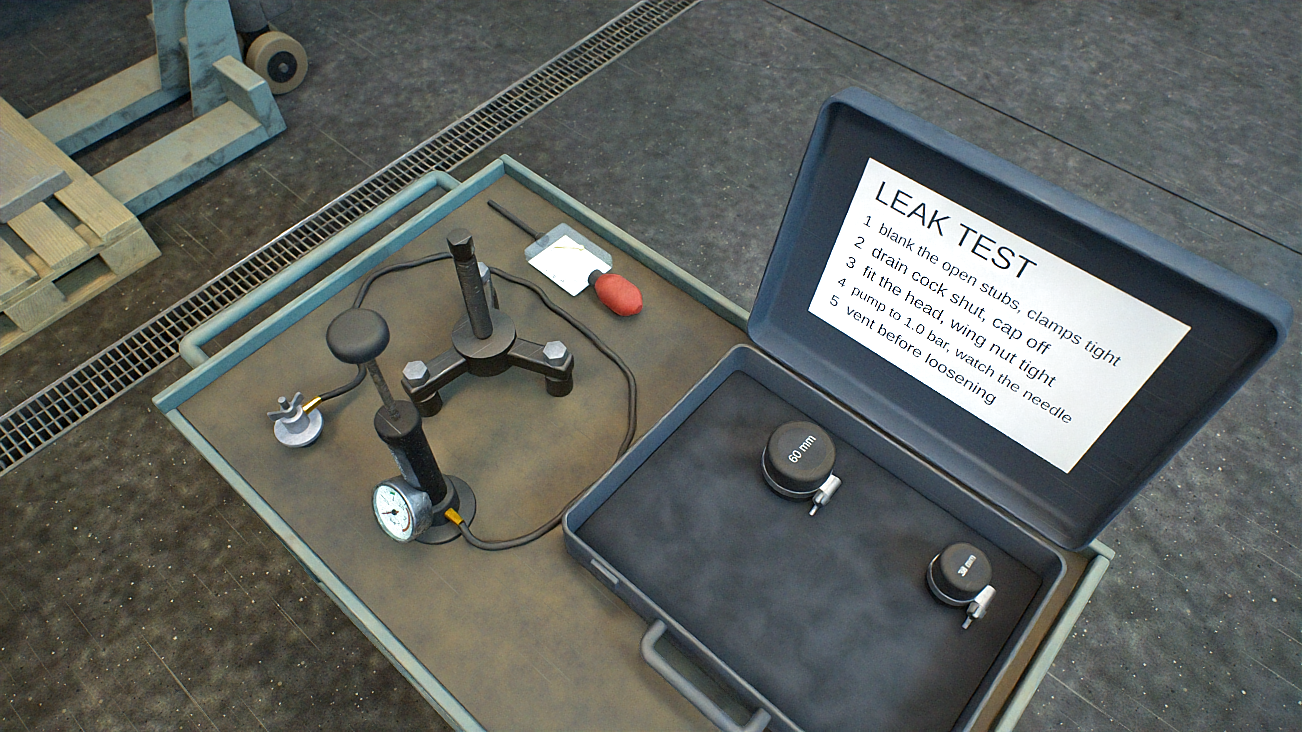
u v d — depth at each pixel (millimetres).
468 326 946
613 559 841
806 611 812
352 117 2505
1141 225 2263
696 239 2227
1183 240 2232
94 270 2133
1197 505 1791
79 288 2099
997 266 744
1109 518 750
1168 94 2582
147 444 1866
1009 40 2738
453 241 808
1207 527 1762
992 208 723
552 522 872
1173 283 657
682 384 981
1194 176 2373
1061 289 716
